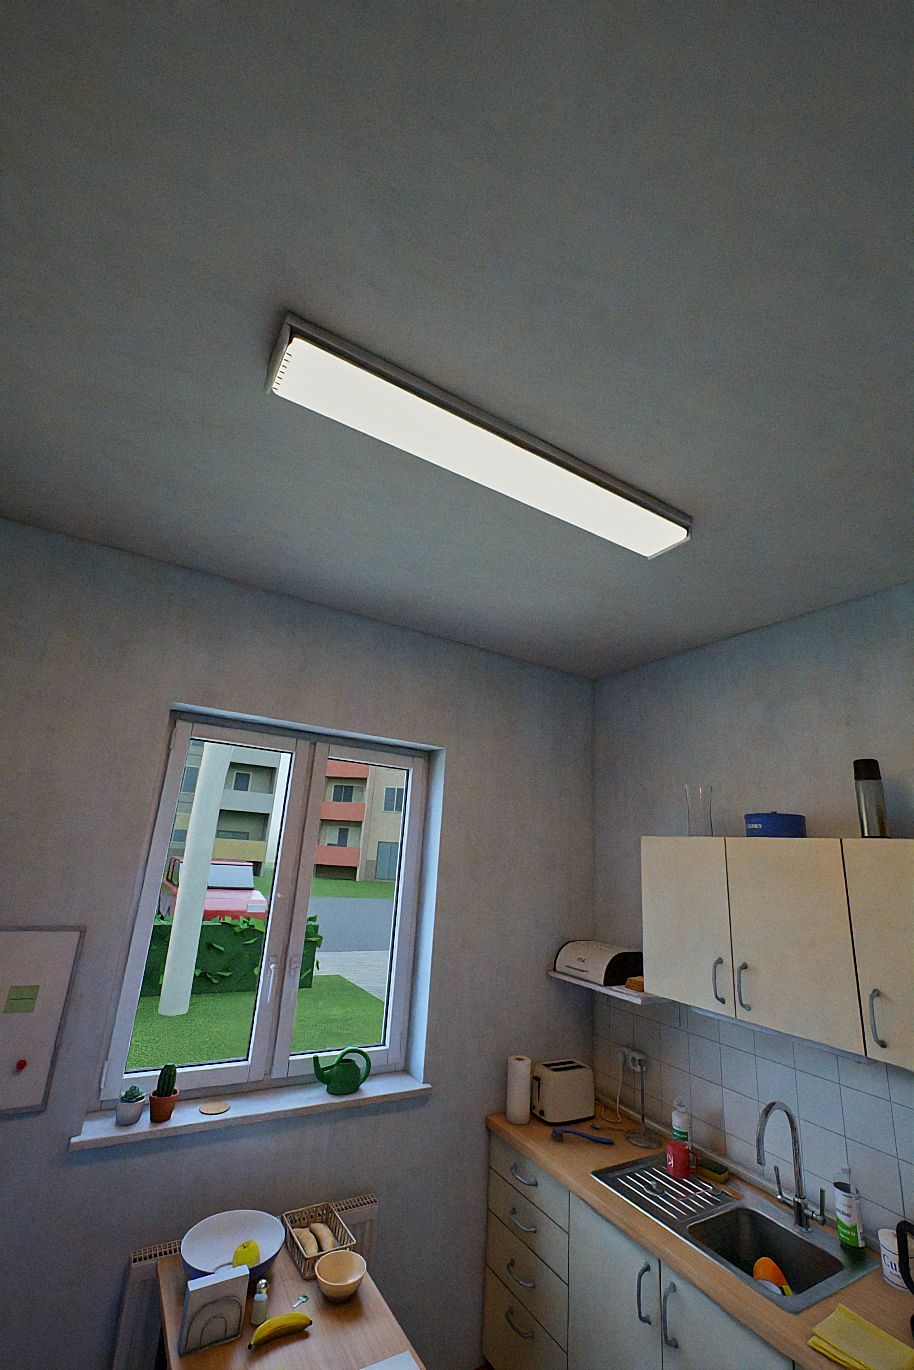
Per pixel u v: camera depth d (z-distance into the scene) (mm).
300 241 1027
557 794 3047
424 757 2865
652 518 1662
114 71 812
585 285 1072
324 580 2337
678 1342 1613
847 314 1093
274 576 2331
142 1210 1821
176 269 1093
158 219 1006
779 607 2306
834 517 1709
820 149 847
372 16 742
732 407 1331
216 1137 1962
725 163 872
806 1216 1800
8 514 1997
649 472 1569
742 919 1996
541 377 1284
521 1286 2137
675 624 2532
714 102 803
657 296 1084
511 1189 2279
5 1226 1656
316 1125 2127
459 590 2345
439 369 1281
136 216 1003
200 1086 2083
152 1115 1895
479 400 1361
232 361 1296
